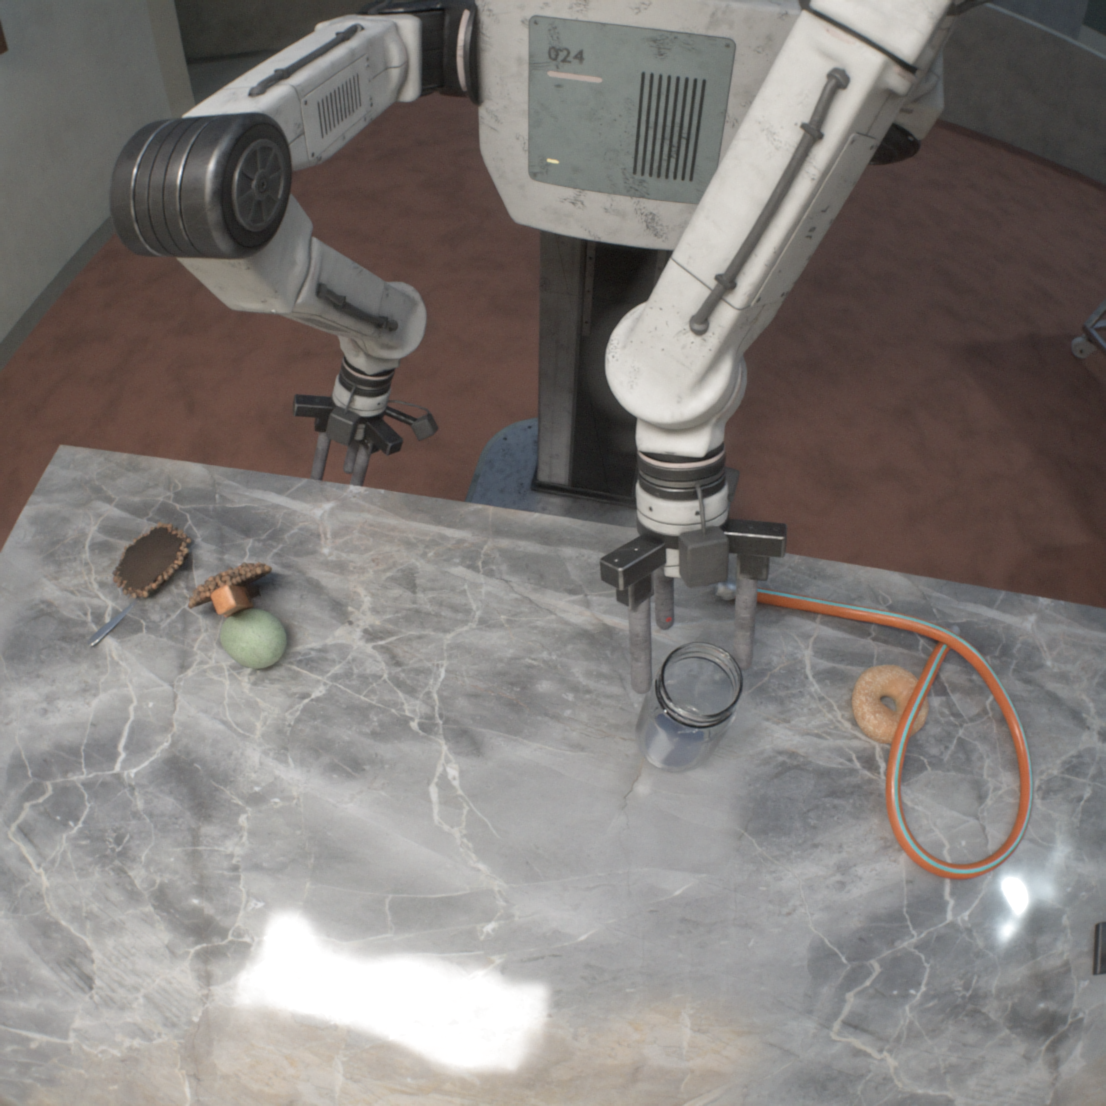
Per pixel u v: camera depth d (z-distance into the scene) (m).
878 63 0.314
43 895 0.596
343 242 2.388
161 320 2.193
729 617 0.791
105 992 0.550
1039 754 0.694
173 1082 0.508
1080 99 2.834
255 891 0.625
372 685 0.744
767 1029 0.560
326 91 0.506
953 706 0.730
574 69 0.622
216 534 0.840
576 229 0.782
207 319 2.183
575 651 0.769
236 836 0.653
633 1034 0.563
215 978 0.574
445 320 2.152
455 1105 0.523
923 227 2.579
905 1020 0.552
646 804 0.683
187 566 0.815
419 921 0.619
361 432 0.909
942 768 0.693
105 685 0.731
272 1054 0.538
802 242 0.423
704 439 0.519
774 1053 0.546
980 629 0.781
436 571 0.817
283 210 0.487
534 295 2.218
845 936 0.605
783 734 0.719
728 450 1.897
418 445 1.891
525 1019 0.571
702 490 0.538
